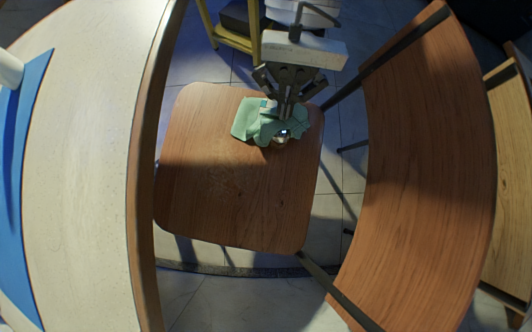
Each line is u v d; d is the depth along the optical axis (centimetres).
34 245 12.6
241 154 44.5
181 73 96.0
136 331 11.9
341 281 23.9
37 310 10.9
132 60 15.4
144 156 15.1
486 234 8.5
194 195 43.2
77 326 11.4
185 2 18.8
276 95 31.7
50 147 14.2
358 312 17.5
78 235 13.1
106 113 14.7
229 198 43.1
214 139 44.9
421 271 13.4
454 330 7.3
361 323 16.0
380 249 20.1
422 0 110.8
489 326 17.3
